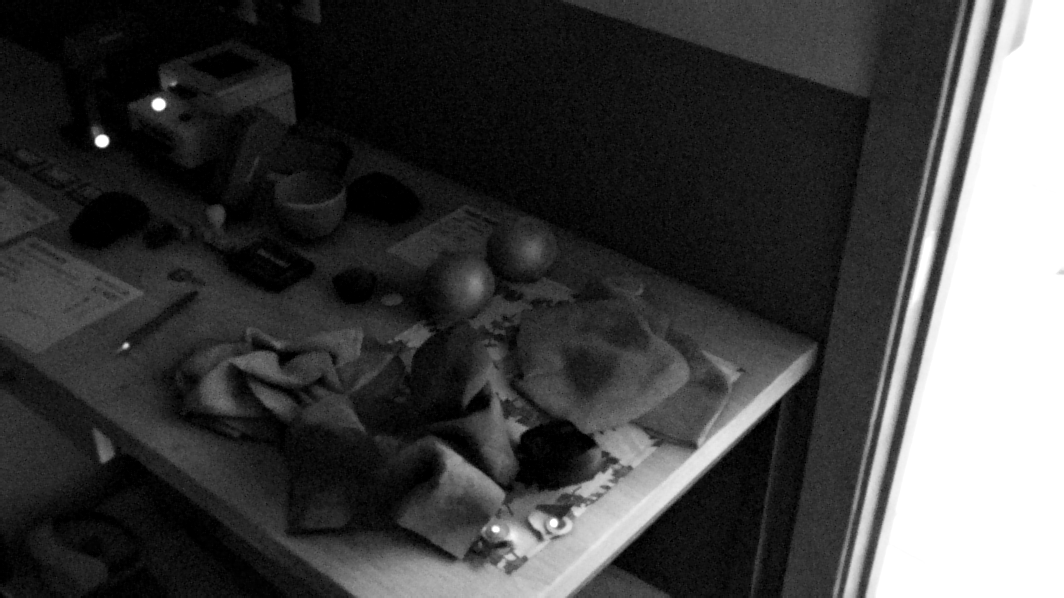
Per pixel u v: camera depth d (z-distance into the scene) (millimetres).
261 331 1344
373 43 1683
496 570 1115
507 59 1531
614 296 1433
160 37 2024
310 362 1304
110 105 1761
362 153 1756
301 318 1428
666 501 1231
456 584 1101
